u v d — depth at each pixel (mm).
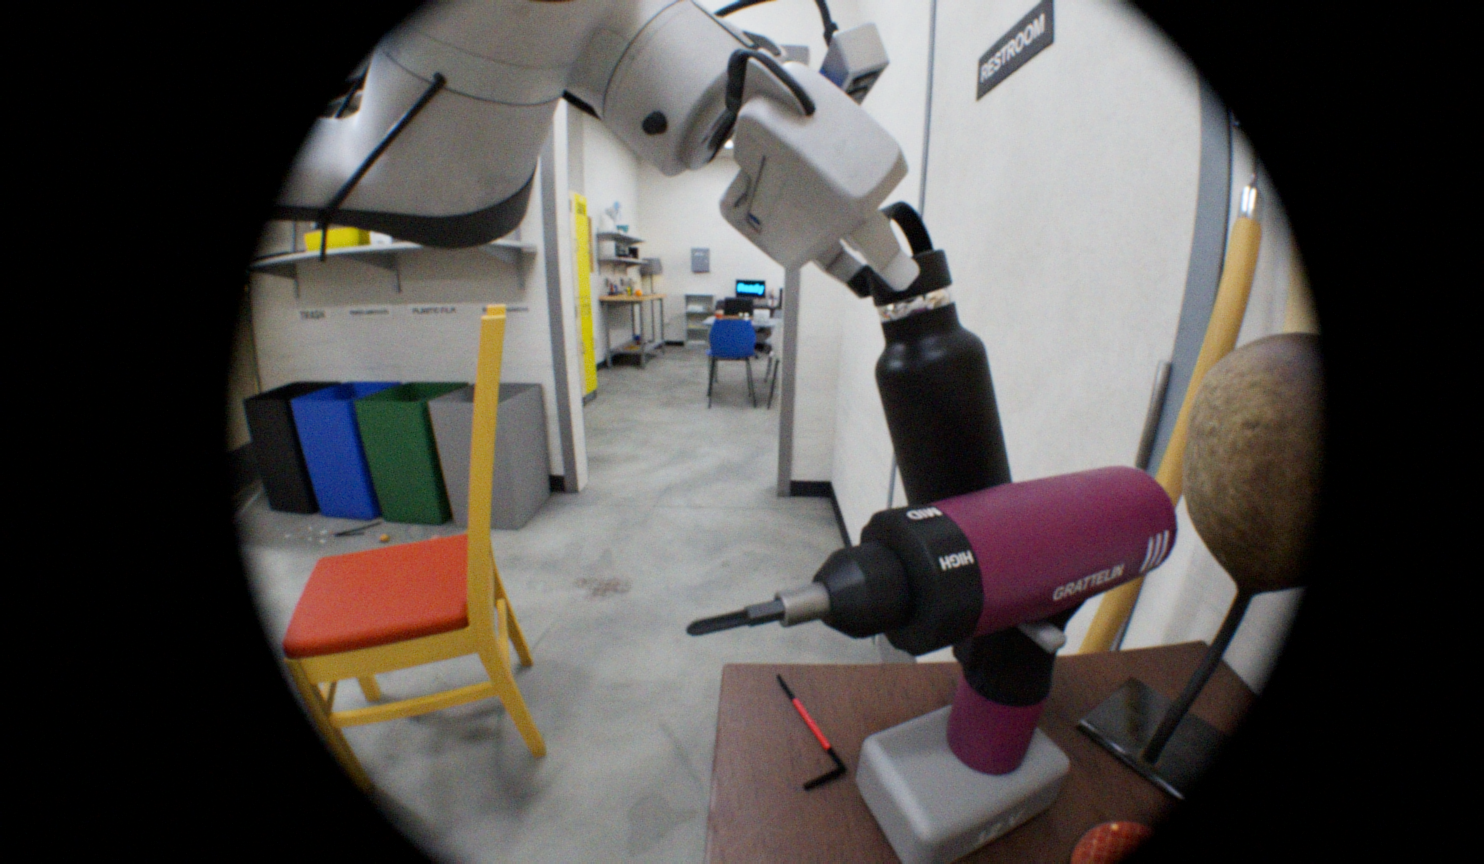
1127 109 464
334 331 2318
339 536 2011
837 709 315
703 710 1308
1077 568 173
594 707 1291
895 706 317
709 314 8029
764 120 192
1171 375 425
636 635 1586
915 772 226
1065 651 578
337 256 2111
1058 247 619
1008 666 205
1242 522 213
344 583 976
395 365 2387
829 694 327
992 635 199
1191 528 399
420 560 1100
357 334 2329
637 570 1947
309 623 839
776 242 338
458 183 215
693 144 256
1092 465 550
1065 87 576
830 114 191
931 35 1071
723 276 7872
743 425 3924
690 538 2204
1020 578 165
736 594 1823
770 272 7871
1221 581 360
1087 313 562
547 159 2113
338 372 2385
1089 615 538
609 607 1717
